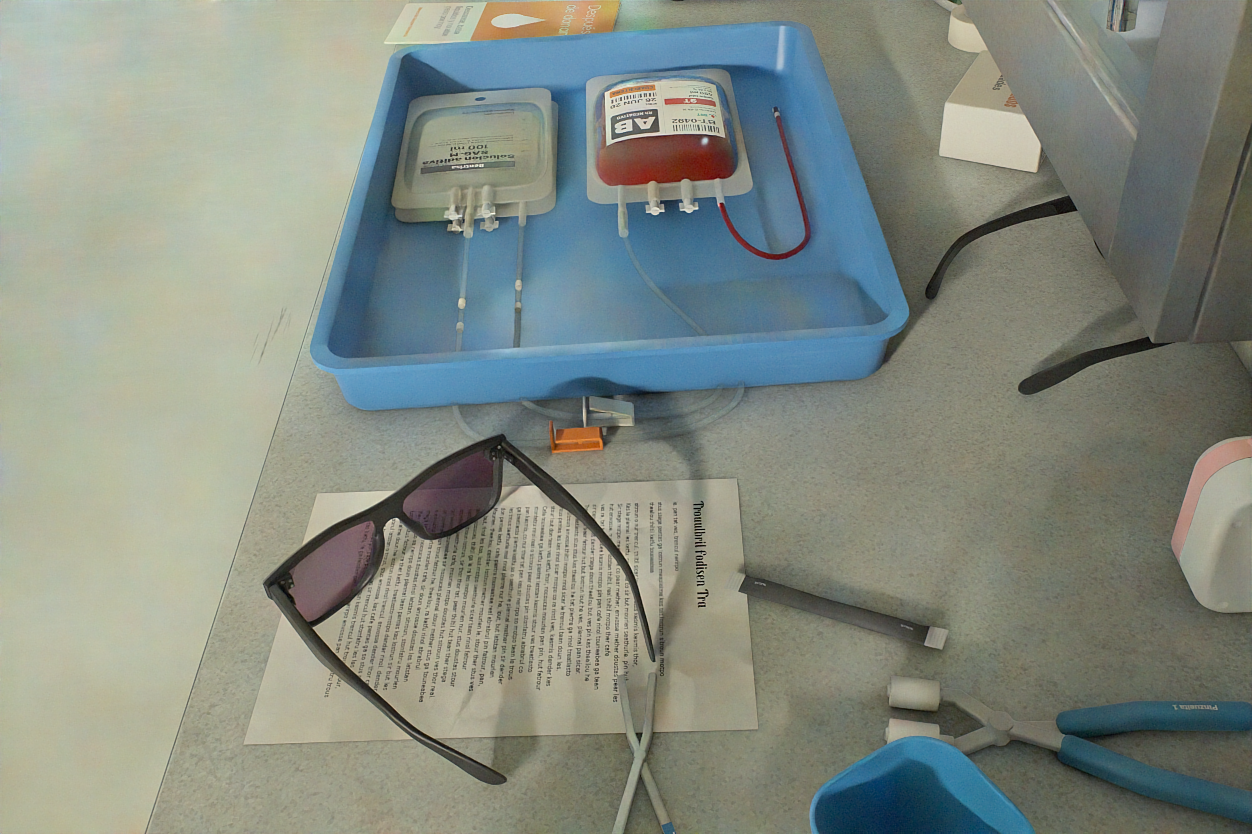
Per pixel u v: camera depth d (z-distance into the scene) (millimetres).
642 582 641
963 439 712
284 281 2539
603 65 1074
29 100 3266
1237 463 568
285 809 551
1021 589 624
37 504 2061
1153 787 525
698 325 806
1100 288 818
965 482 685
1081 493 674
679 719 574
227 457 2125
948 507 671
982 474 689
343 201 2777
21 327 2462
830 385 756
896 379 757
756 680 590
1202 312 622
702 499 685
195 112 3162
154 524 2008
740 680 589
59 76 3373
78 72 3387
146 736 1690
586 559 655
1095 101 696
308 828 543
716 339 723
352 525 617
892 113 1022
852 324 798
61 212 2805
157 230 2722
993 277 834
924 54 1104
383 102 988
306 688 600
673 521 673
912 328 796
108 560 1952
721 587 635
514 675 599
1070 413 724
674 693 586
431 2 1261
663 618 621
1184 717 549
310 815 548
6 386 2315
